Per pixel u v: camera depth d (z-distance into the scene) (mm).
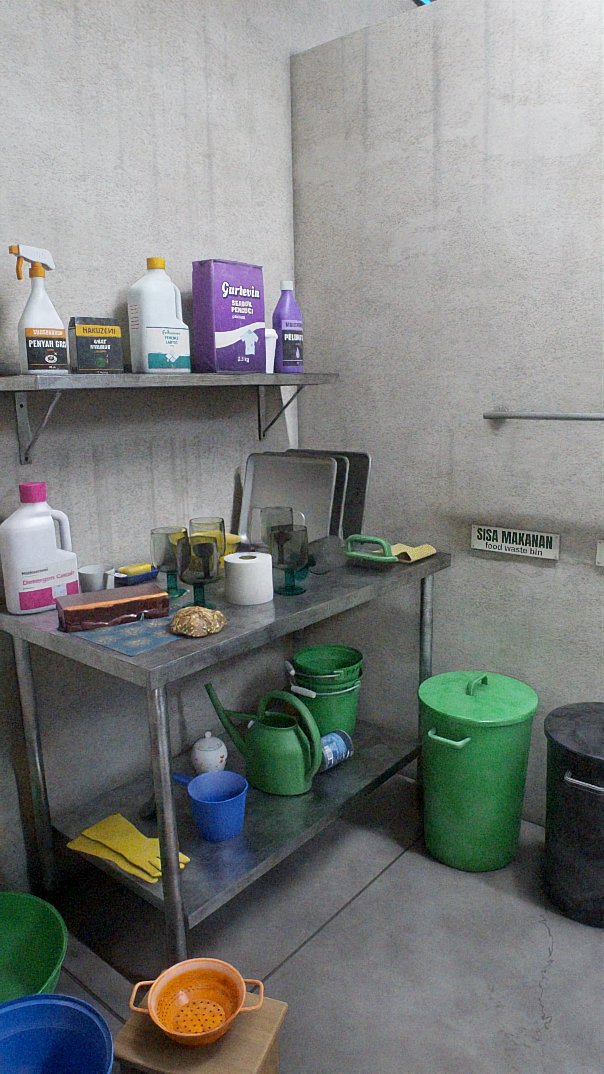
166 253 1915
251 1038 1212
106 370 1666
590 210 1719
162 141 1856
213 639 1417
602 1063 1342
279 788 1902
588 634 1918
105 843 1690
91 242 1737
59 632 1472
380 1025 1447
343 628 2462
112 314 1810
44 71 1584
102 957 1639
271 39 2113
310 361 2346
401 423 2170
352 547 1980
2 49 1504
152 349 1733
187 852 1676
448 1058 1367
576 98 1689
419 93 1938
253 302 1969
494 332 1933
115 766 1997
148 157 1830
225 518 2212
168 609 1560
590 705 1836
